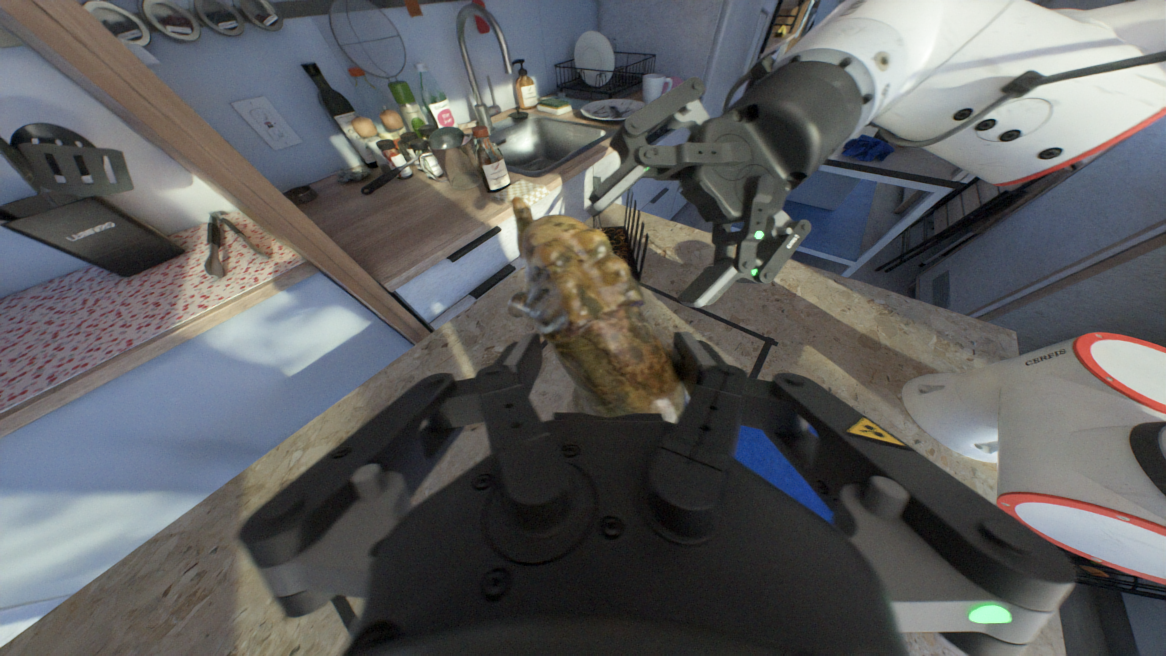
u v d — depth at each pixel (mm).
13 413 391
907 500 54
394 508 63
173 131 286
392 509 62
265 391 640
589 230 129
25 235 465
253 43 630
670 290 677
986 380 397
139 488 548
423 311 650
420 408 85
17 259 540
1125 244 782
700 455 56
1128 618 759
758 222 181
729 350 566
